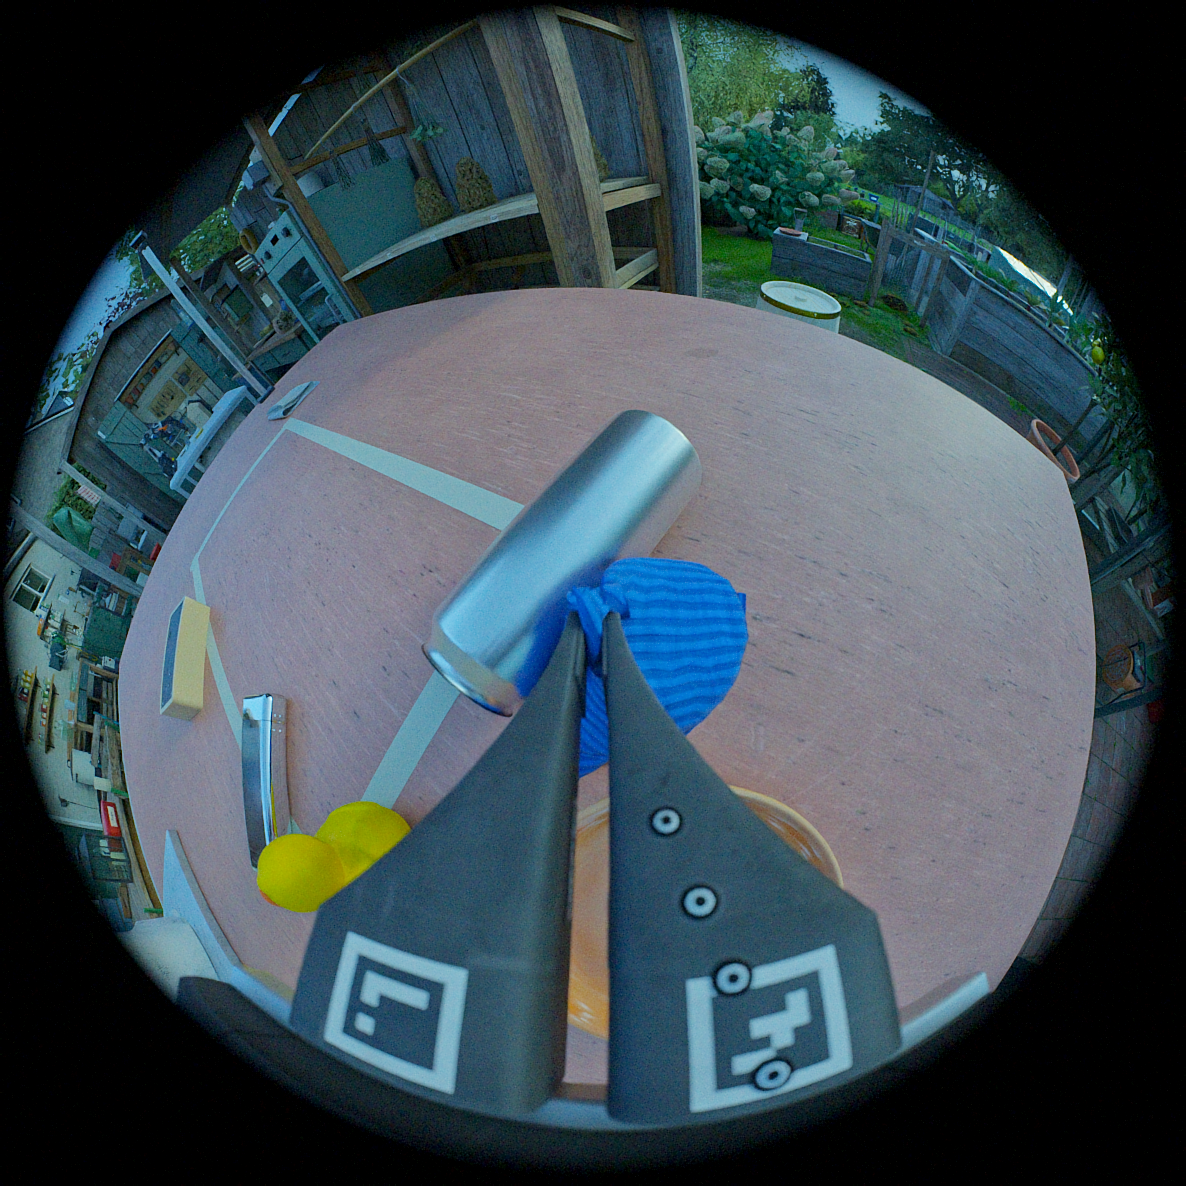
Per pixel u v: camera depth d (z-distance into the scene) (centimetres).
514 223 79.4
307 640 23.3
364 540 26.1
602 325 33.1
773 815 11.9
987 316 86.1
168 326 142.0
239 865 15.6
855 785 13.2
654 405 25.8
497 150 50.8
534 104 16.9
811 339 27.3
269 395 61.4
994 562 15.1
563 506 14.8
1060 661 10.4
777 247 171.9
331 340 64.3
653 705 6.4
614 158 48.7
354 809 14.2
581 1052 8.6
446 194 69.8
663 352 28.9
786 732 15.2
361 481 29.7
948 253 81.9
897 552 17.4
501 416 28.7
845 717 14.7
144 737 25.1
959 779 11.2
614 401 26.7
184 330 166.1
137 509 219.9
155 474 217.6
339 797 17.7
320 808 17.5
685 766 5.1
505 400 29.7
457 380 33.5
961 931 6.2
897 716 13.9
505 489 24.8
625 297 36.0
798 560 18.6
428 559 23.7
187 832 17.3
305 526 29.4
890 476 19.5
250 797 15.9
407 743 18.5
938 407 21.3
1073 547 12.3
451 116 36.4
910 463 19.6
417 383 35.7
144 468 196.5
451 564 23.0
